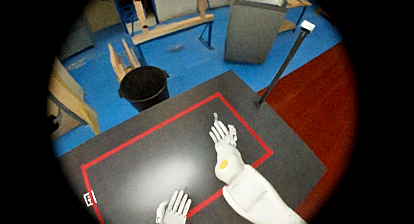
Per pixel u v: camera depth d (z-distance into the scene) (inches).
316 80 83.15
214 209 21.98
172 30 71.57
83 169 24.09
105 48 94.47
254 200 11.44
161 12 105.99
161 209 16.54
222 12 127.07
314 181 24.17
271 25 61.24
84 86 75.25
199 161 26.17
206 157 26.60
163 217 17.13
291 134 29.49
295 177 24.73
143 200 22.25
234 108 32.65
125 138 28.01
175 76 80.46
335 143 60.74
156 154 26.59
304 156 26.89
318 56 97.51
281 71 23.85
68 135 59.06
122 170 24.68
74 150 25.91
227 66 86.15
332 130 64.54
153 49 93.46
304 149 27.69
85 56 90.04
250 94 34.98
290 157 26.81
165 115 31.15
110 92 73.26
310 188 23.52
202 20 76.67
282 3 50.34
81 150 26.06
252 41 70.04
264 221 10.48
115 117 65.36
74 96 50.33
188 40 99.78
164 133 28.91
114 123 63.67
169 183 23.96
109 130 28.77
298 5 82.55
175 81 78.43
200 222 20.88
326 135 63.06
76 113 55.94
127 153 26.42
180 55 90.50
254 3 54.34
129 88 50.69
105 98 71.08
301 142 28.52
